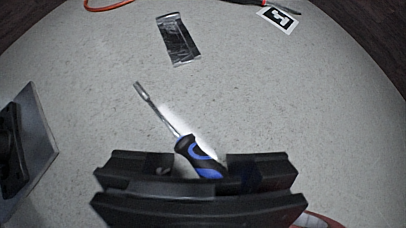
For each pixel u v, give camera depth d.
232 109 0.197
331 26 0.305
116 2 0.260
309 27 0.282
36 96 0.170
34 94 0.167
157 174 0.095
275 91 0.212
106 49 0.214
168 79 0.203
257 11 0.273
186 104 0.194
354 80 0.247
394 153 0.201
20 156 0.127
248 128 0.191
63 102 0.179
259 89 0.210
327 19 0.316
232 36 0.239
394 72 0.257
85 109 0.180
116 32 0.227
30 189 0.127
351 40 0.302
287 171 0.069
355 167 0.184
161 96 0.195
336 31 0.301
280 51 0.239
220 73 0.212
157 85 0.199
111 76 0.199
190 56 0.212
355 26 0.281
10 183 0.110
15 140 0.130
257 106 0.201
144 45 0.220
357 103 0.227
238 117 0.194
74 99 0.182
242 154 0.103
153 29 0.232
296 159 0.183
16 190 0.112
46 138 0.148
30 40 0.216
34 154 0.138
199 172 0.147
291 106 0.207
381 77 0.274
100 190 0.150
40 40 0.217
